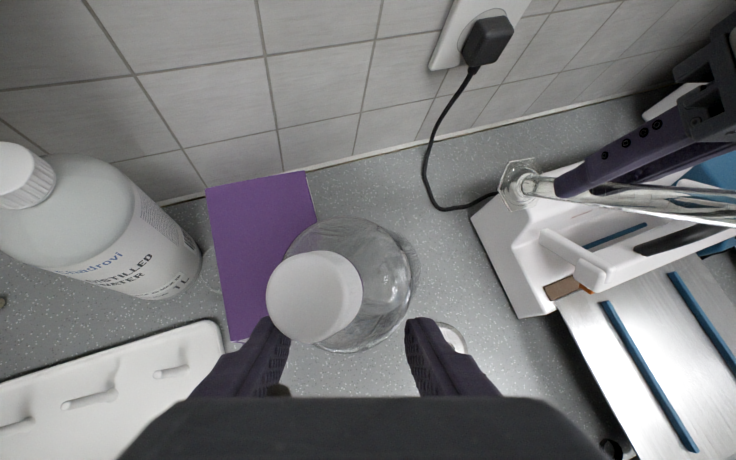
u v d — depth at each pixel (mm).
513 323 448
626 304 401
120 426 348
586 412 424
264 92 320
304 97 345
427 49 341
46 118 270
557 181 259
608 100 648
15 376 354
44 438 337
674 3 419
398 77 366
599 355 376
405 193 489
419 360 111
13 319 370
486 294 456
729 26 160
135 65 253
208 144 360
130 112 290
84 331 375
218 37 254
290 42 279
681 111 169
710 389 382
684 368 385
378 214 472
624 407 361
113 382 360
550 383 429
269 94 324
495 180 519
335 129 415
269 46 276
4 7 199
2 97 245
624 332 380
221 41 258
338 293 107
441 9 301
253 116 345
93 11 213
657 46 503
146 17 226
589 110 596
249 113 339
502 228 414
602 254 333
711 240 355
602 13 386
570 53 438
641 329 393
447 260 464
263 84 311
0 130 268
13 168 197
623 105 612
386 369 407
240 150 389
